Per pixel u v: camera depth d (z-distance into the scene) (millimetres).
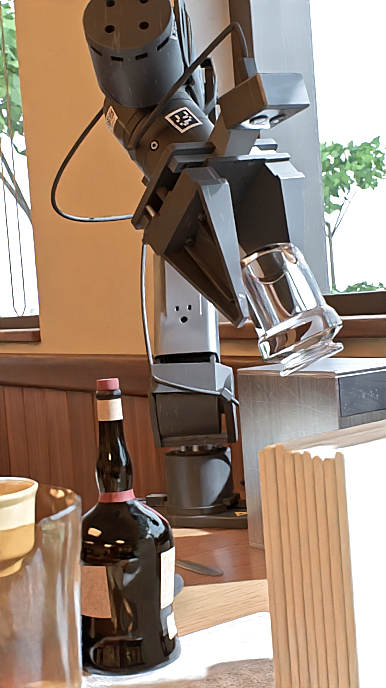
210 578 719
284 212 664
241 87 610
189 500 890
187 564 753
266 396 768
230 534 848
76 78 1426
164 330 897
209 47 625
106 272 1402
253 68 622
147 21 622
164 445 901
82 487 1521
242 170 664
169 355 927
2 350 1761
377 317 930
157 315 907
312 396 725
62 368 1514
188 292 911
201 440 898
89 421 1480
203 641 577
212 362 877
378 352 949
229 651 558
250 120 617
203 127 673
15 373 1684
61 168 827
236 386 1131
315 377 720
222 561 763
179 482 893
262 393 772
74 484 1548
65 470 1568
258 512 789
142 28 627
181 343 889
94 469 1480
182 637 587
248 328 1099
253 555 774
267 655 547
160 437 898
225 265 626
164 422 874
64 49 1450
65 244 1506
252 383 781
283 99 607
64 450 1565
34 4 1522
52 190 839
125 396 1377
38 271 1599
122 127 694
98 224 1409
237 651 557
